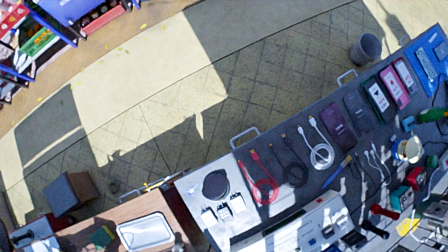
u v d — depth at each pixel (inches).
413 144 22.83
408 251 17.35
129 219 26.17
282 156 27.00
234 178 26.55
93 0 50.06
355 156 26.89
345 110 27.97
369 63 61.68
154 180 55.86
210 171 26.70
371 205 25.61
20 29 48.58
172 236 25.37
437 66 29.29
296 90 60.03
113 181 55.59
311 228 22.76
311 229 22.74
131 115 58.84
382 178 26.26
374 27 64.12
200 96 59.73
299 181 26.43
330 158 26.76
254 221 25.58
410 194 22.96
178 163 56.71
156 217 26.20
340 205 23.19
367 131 27.13
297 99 59.60
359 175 26.42
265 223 25.52
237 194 26.21
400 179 26.13
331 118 27.46
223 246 24.97
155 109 59.13
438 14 66.92
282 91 59.97
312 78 60.64
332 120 27.41
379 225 24.99
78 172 55.78
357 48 55.87
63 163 56.13
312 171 26.63
